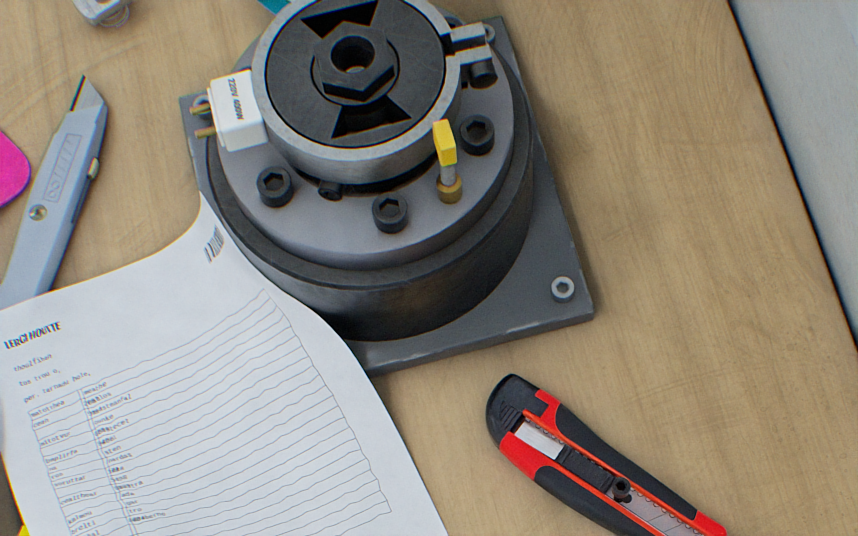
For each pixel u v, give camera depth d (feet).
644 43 3.231
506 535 2.955
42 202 3.058
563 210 3.079
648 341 3.059
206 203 2.883
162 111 3.176
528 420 2.978
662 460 2.997
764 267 3.103
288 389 2.956
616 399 3.027
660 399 3.028
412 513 2.961
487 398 3.023
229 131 2.607
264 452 2.982
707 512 2.972
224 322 3.008
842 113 2.812
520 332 3.020
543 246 3.053
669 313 3.074
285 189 2.699
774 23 3.050
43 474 2.932
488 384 3.031
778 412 3.026
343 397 2.969
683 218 3.128
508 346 3.051
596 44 3.229
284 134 2.598
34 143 3.154
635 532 2.910
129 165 3.143
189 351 3.030
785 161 3.166
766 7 3.071
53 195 3.062
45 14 3.236
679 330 3.066
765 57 3.173
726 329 3.068
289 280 2.809
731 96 3.202
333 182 2.672
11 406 3.002
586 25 3.240
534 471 2.939
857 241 2.931
